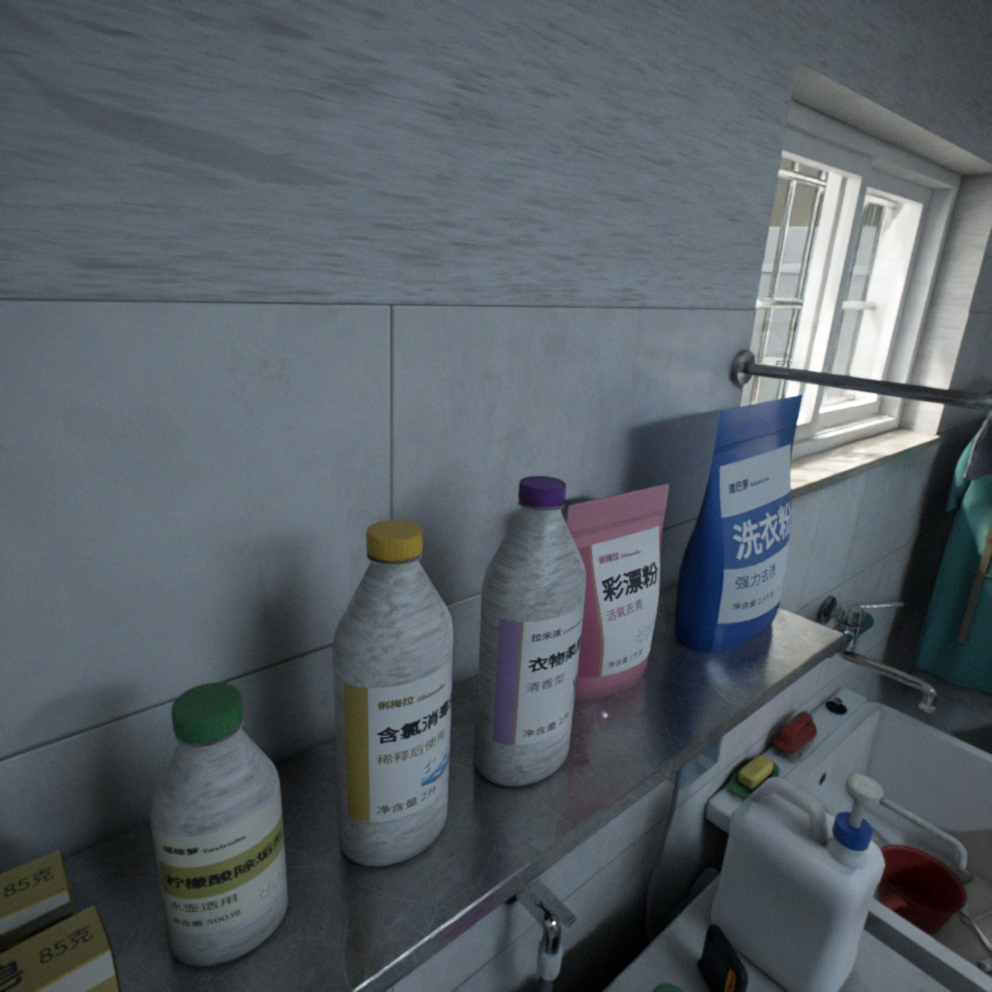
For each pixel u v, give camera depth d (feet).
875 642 5.945
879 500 4.912
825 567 4.547
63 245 1.273
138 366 1.411
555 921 2.817
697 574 2.528
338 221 1.617
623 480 2.694
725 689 2.398
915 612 6.628
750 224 2.797
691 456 2.990
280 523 1.733
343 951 1.409
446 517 2.112
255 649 1.788
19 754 1.469
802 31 2.660
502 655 1.738
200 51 1.332
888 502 5.068
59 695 1.490
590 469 2.532
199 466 1.554
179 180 1.371
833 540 4.503
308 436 1.717
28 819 1.520
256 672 1.810
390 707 1.455
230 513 1.636
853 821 2.925
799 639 2.768
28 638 1.416
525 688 1.765
